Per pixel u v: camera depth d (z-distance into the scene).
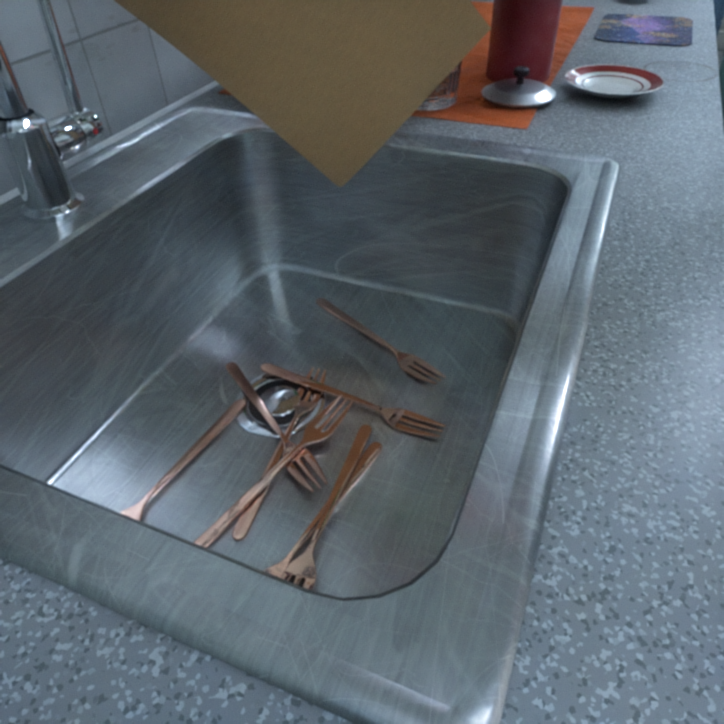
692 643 0.229
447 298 0.682
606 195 0.500
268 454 0.523
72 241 0.484
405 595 0.245
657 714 0.211
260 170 0.674
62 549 0.265
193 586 0.251
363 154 0.607
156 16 0.478
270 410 0.559
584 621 0.237
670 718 0.210
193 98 0.736
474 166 0.580
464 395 0.570
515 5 0.671
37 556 0.262
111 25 0.601
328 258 0.718
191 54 0.510
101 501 0.492
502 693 0.216
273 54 0.533
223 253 0.677
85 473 0.514
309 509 0.479
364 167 0.628
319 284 0.719
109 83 0.617
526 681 0.221
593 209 0.484
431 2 0.525
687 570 0.252
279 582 0.251
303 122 0.580
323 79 0.556
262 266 0.743
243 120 0.666
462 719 0.209
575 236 0.455
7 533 0.272
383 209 0.648
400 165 0.610
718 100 0.671
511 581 0.246
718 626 0.234
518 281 0.627
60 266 0.478
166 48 0.679
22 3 0.511
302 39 0.531
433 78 0.565
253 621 0.239
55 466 0.512
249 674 0.226
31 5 0.519
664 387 0.334
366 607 0.242
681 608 0.240
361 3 0.520
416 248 0.661
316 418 0.539
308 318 0.669
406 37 0.541
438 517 0.469
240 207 0.686
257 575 0.254
